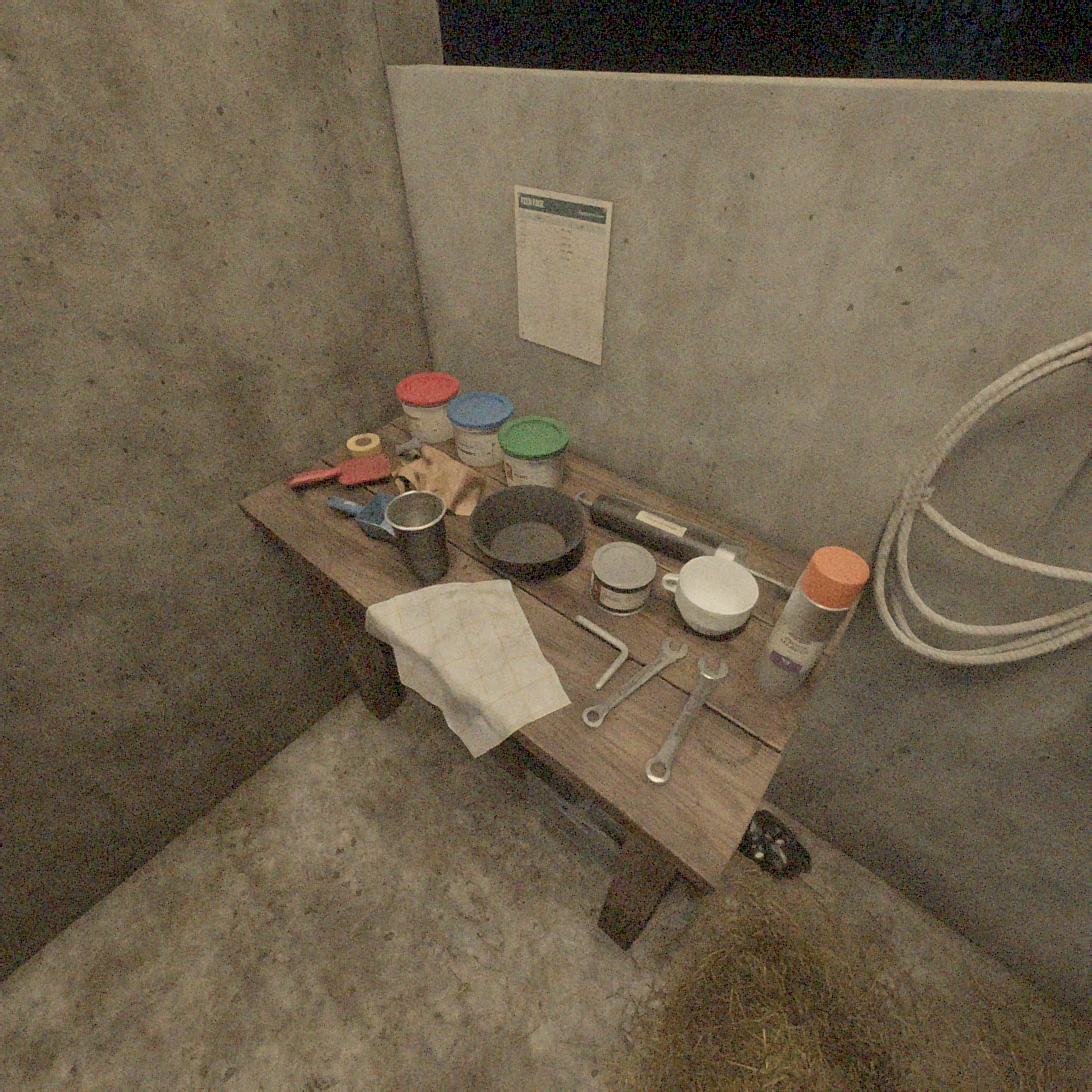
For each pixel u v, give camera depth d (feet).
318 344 3.568
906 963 3.972
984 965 3.982
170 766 4.176
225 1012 3.767
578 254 2.966
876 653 3.169
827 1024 3.614
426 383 3.928
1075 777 2.805
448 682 2.568
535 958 3.979
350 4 2.867
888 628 2.733
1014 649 2.425
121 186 2.483
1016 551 2.387
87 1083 3.523
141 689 3.687
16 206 2.266
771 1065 3.162
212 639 3.953
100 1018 3.752
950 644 2.834
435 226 3.557
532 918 4.159
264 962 3.962
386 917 4.160
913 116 1.853
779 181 2.194
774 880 4.356
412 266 3.862
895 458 2.496
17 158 2.212
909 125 1.871
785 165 2.152
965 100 1.761
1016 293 1.929
